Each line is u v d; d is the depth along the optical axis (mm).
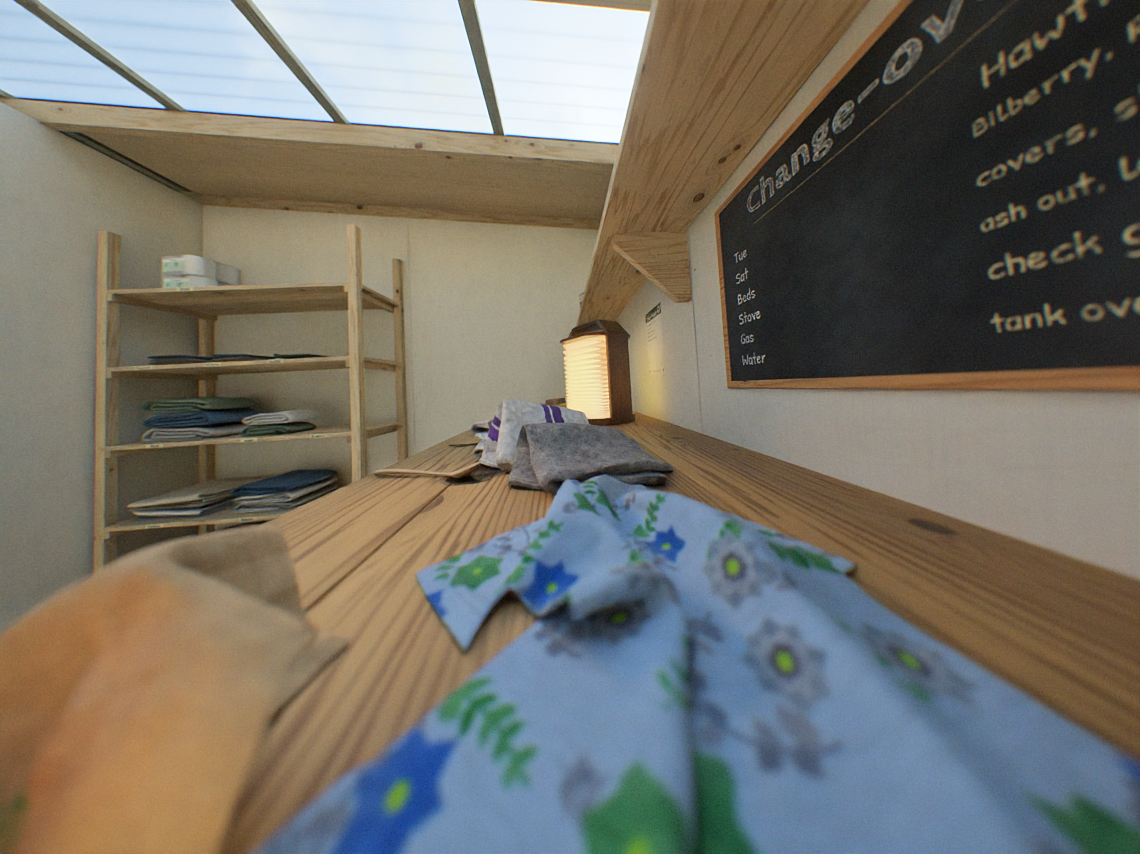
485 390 1734
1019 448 187
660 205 539
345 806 79
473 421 1723
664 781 73
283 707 108
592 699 98
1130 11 140
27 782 73
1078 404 165
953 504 221
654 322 885
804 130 322
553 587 155
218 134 1198
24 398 1108
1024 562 164
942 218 212
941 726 83
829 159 295
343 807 79
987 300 192
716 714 95
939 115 211
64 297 1210
